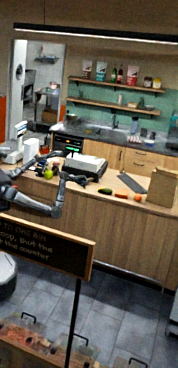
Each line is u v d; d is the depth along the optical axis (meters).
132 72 5.334
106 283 3.888
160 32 5.141
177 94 5.291
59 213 3.205
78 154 4.157
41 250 1.552
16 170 3.919
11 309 3.491
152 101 5.473
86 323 3.384
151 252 3.678
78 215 3.915
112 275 4.009
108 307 3.579
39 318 3.409
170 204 3.526
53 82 8.229
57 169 4.164
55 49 9.988
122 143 5.251
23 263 4.115
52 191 3.962
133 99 5.585
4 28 6.150
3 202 3.230
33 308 3.517
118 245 3.818
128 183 3.963
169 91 5.325
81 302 3.620
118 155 5.358
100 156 5.486
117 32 3.667
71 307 3.554
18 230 1.572
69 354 1.677
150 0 5.069
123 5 5.239
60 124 5.895
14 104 6.745
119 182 4.005
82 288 3.800
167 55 5.195
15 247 1.611
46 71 10.303
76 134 5.519
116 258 3.878
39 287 3.781
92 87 5.803
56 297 3.665
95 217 3.832
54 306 3.554
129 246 3.764
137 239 3.700
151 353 3.125
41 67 10.330
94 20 5.477
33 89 10.613
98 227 3.854
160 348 3.176
